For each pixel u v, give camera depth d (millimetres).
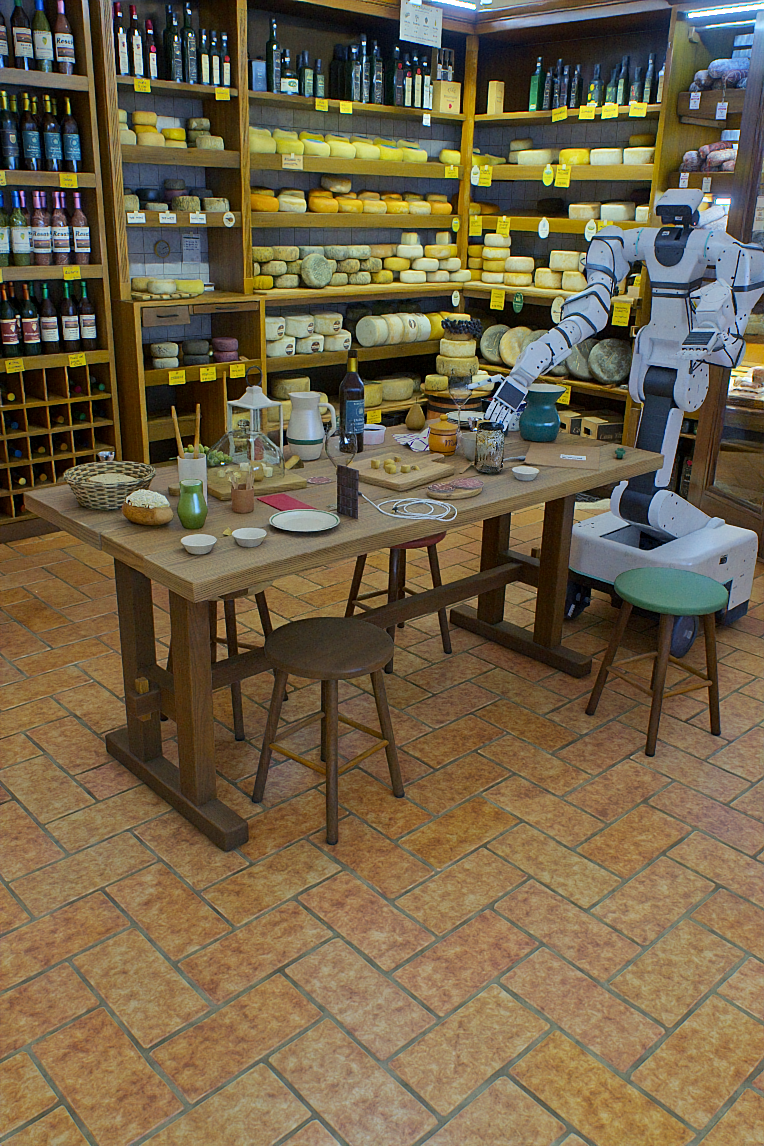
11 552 4199
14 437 4195
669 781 2649
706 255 2973
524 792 2581
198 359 4606
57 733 2803
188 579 1909
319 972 1961
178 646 2255
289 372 5499
